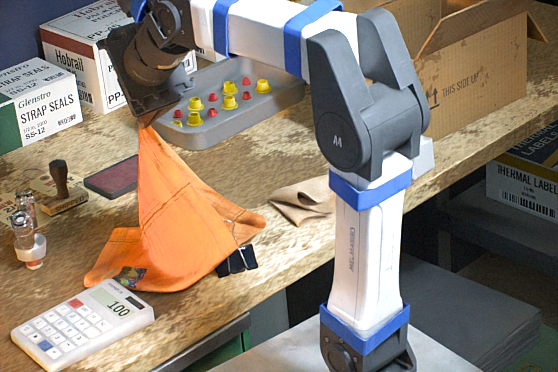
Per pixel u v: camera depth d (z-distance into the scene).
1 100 1.913
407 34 2.006
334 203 1.711
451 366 1.470
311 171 1.812
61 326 1.500
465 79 1.855
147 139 1.543
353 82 1.133
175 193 1.562
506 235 2.753
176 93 1.458
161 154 1.544
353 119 1.128
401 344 1.324
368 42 1.171
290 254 1.628
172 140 1.909
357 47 1.184
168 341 1.495
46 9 2.093
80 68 2.022
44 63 2.021
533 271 3.164
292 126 1.939
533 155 2.778
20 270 1.647
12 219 1.579
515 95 1.946
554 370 2.437
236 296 1.557
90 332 1.483
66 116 1.990
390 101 1.159
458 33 1.785
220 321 1.548
